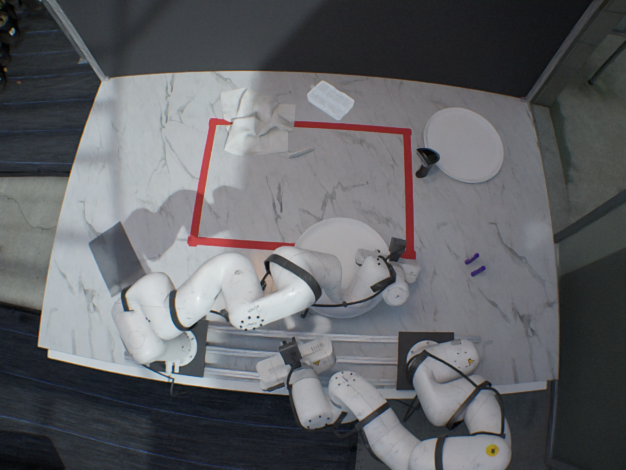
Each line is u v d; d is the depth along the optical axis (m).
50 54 2.501
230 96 1.460
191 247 1.284
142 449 1.727
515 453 1.728
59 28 2.591
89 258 1.267
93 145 1.401
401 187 1.356
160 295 0.855
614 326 1.434
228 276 0.844
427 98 1.472
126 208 1.323
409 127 1.429
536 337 1.202
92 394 1.800
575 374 1.684
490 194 1.354
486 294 1.247
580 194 2.180
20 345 1.855
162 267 1.263
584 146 2.292
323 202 1.335
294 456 1.745
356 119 1.434
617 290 1.447
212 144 1.398
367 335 1.189
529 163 1.398
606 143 2.312
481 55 1.293
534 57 1.239
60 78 2.418
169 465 1.708
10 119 2.319
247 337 1.202
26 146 2.246
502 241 1.303
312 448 1.758
